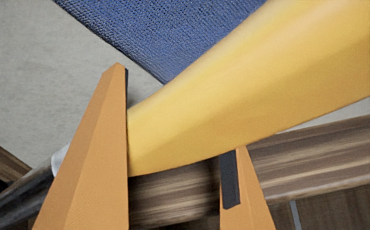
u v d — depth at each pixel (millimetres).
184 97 159
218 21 215
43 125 278
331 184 340
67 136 294
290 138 346
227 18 215
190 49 230
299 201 1984
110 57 230
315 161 348
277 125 178
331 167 345
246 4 208
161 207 356
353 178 339
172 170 365
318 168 346
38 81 238
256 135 180
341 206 1947
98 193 136
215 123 165
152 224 355
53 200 139
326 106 176
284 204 1991
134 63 237
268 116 171
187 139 169
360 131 350
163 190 361
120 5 196
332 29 145
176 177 363
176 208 354
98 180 139
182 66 242
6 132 279
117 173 145
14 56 218
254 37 150
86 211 130
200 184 357
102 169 142
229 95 156
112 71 170
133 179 368
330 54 149
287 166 351
